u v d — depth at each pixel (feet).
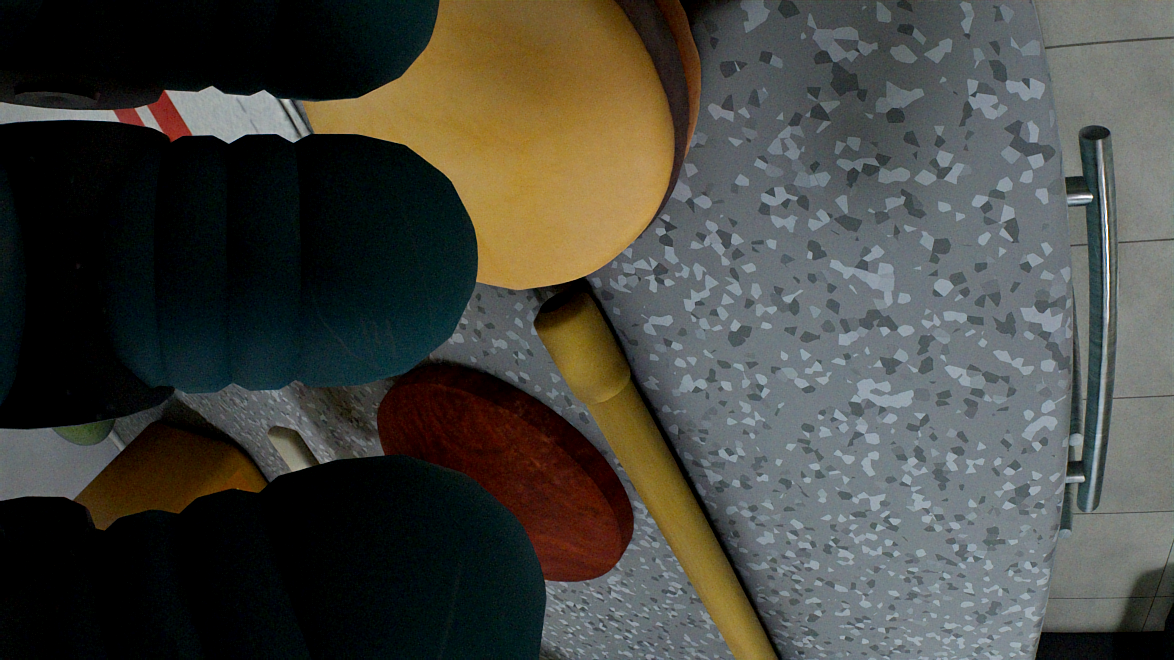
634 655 0.761
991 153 0.271
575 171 0.314
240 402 0.895
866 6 0.267
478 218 0.360
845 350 0.382
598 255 0.346
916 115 0.283
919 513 0.420
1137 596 3.500
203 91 0.525
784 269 0.374
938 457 0.386
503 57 0.293
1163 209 2.330
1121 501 3.261
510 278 0.383
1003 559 0.399
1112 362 0.644
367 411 0.715
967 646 0.468
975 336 0.329
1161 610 3.409
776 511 0.493
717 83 0.330
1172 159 2.182
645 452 0.475
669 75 0.291
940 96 0.271
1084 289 2.819
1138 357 2.783
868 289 0.351
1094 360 0.658
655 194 0.313
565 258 0.354
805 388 0.414
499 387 0.560
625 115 0.288
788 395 0.424
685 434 0.494
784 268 0.373
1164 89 2.047
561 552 0.593
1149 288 2.569
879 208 0.322
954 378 0.350
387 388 0.666
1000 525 0.386
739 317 0.409
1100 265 0.595
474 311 0.532
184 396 1.016
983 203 0.287
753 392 0.438
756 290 0.392
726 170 0.357
